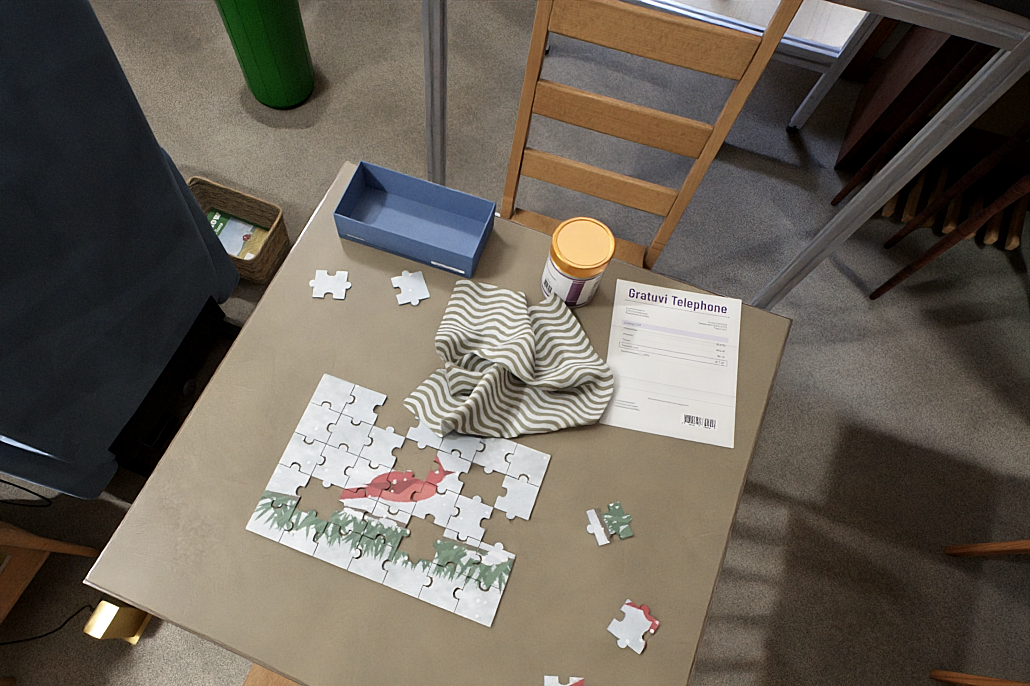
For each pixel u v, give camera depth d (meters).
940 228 1.697
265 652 0.631
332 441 0.706
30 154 0.736
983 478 1.465
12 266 0.779
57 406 0.988
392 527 0.674
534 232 0.812
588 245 0.698
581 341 0.756
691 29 0.777
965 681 1.245
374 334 0.757
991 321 1.604
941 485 1.457
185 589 0.650
